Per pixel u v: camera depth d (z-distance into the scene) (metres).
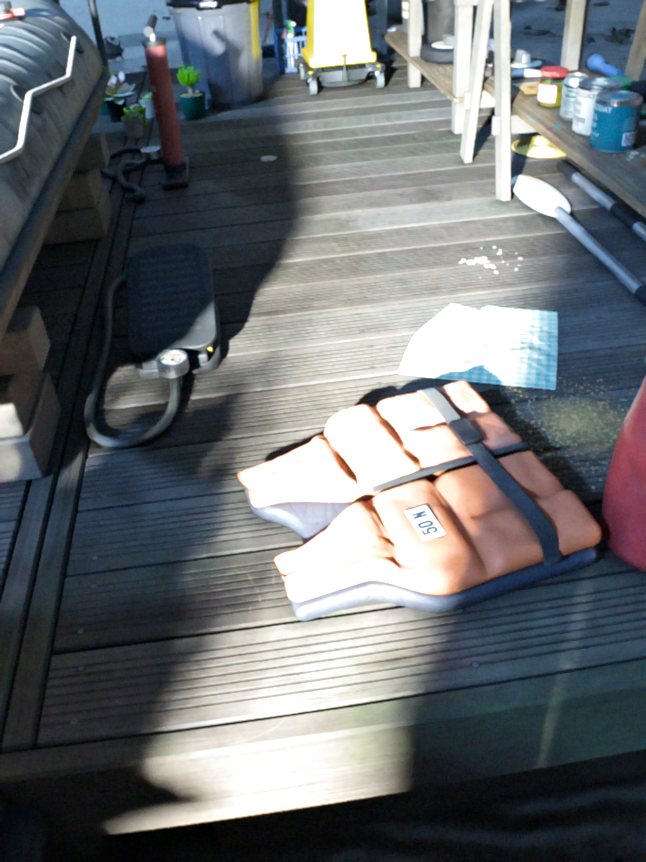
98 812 0.981
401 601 1.070
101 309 1.873
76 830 1.005
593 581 1.095
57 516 1.280
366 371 1.573
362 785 1.022
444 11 3.342
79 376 1.640
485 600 1.073
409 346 1.638
